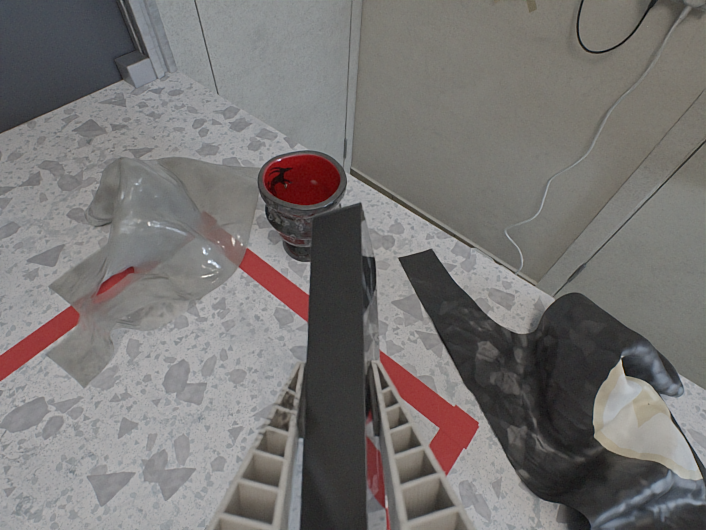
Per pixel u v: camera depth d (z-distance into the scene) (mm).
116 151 540
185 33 804
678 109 811
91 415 345
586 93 906
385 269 449
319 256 152
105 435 336
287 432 112
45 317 395
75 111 586
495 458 341
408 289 436
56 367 367
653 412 318
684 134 820
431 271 447
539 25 885
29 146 537
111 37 591
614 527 302
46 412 344
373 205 506
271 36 972
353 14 1145
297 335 398
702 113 780
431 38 1075
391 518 98
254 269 440
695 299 1035
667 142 849
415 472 107
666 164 876
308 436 125
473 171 1256
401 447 116
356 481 116
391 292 432
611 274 1157
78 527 299
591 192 1041
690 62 755
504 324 416
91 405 349
